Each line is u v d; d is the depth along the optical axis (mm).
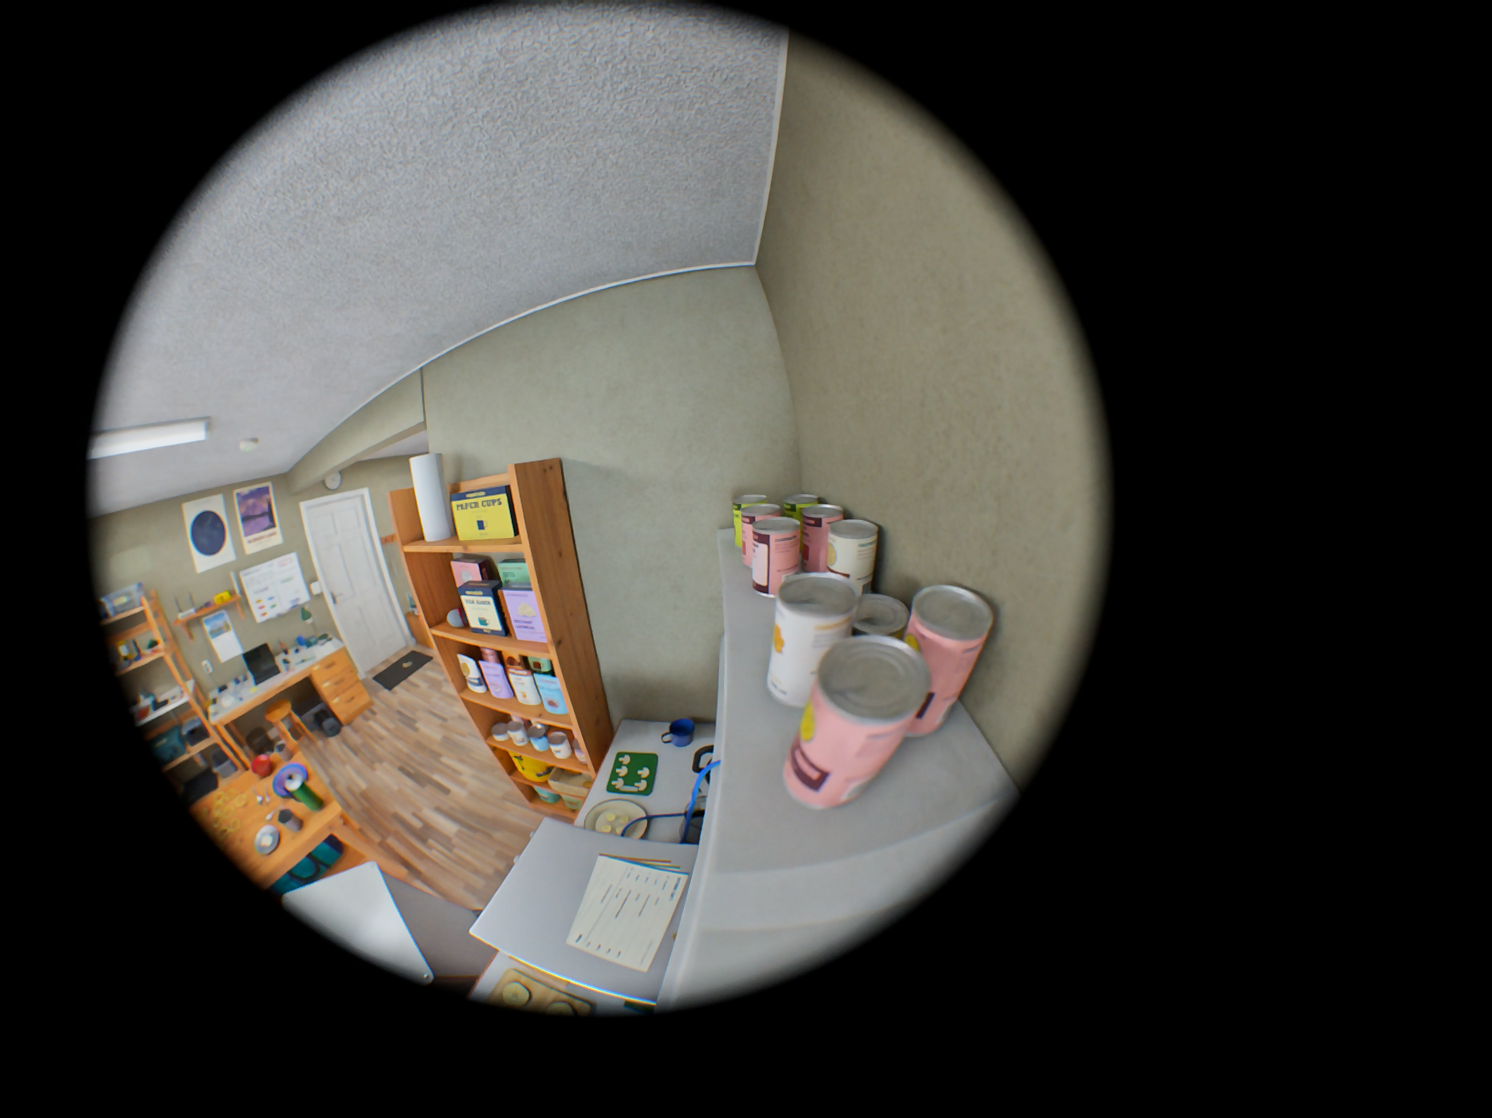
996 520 89
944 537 161
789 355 593
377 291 463
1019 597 55
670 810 570
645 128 192
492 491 793
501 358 902
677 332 724
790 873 52
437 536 904
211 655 774
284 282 251
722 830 103
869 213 121
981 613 83
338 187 143
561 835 353
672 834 478
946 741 68
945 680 85
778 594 221
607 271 660
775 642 221
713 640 860
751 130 160
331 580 2381
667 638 908
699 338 710
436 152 172
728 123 158
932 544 182
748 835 92
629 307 747
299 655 1560
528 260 553
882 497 295
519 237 456
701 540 817
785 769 129
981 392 88
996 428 80
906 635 135
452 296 620
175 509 674
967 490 125
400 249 363
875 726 74
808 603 200
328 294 374
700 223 448
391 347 772
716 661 869
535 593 727
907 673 90
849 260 207
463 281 568
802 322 449
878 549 309
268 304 269
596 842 333
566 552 877
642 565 887
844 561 305
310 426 1142
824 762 93
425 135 133
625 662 977
